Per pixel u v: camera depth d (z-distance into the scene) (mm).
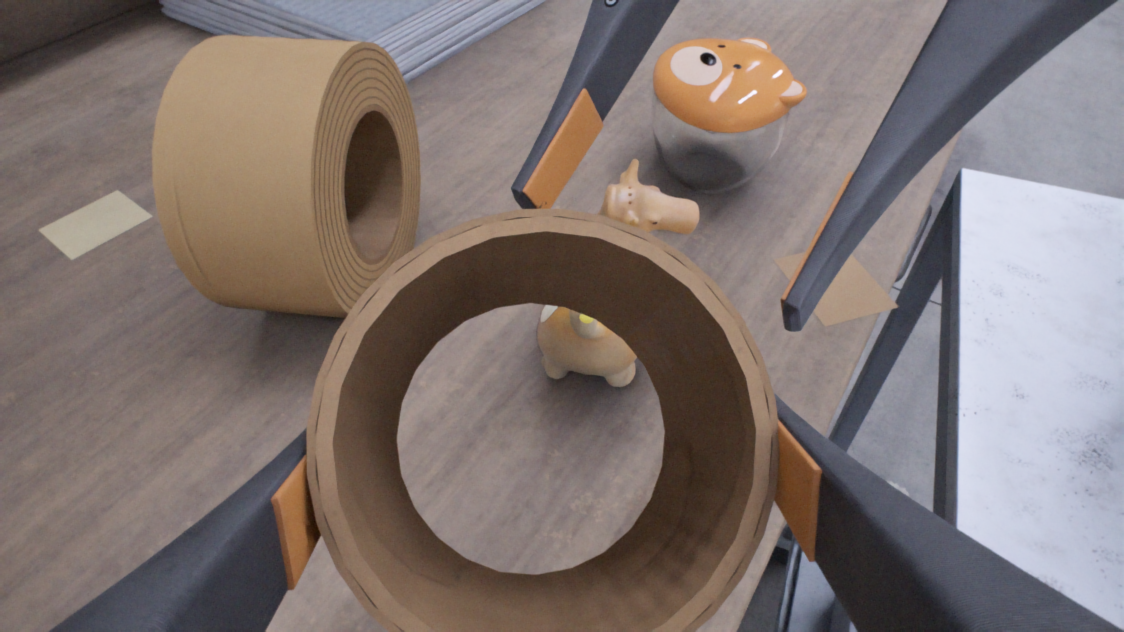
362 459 139
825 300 388
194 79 294
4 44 596
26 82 577
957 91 146
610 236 128
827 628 876
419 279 125
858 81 558
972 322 470
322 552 291
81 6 635
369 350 129
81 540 295
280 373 357
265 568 102
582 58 185
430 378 354
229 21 601
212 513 99
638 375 353
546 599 157
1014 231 535
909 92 149
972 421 415
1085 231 534
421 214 447
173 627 78
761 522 122
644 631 118
